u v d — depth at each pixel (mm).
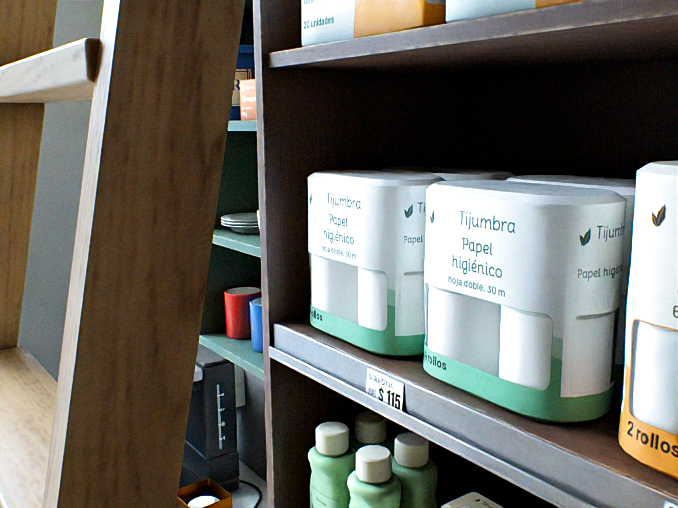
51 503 360
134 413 369
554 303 588
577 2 511
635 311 527
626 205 641
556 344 594
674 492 499
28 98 568
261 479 1821
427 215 702
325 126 936
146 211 356
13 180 688
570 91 930
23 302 1961
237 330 1457
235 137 1480
